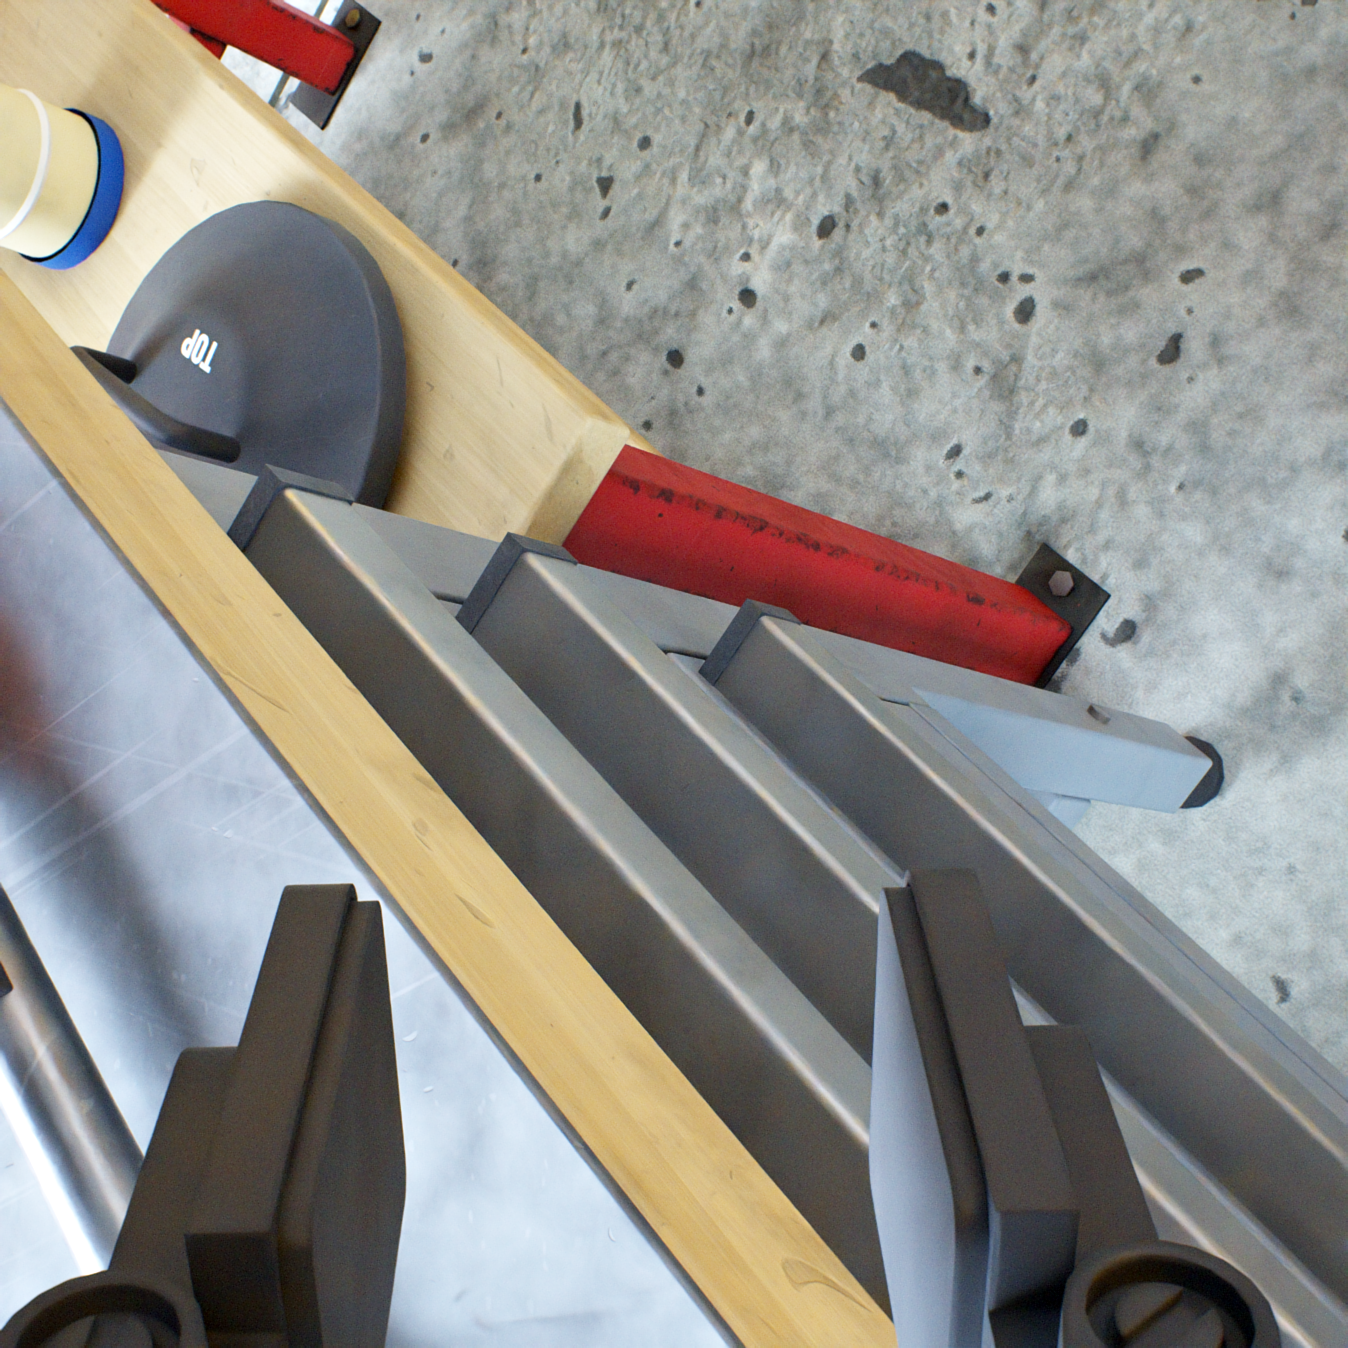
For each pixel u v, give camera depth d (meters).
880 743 0.600
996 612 1.123
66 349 0.447
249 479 0.570
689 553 0.901
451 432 0.826
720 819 0.486
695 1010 0.373
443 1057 0.296
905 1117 0.136
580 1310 0.273
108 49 1.024
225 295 0.860
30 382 0.415
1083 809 1.027
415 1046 0.300
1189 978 0.670
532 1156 0.282
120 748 0.355
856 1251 0.345
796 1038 0.365
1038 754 0.949
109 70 1.020
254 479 0.572
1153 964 0.546
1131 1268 0.112
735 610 0.769
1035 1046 0.138
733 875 0.482
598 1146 0.281
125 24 1.017
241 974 0.327
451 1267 0.289
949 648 1.114
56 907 0.361
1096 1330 0.109
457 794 0.420
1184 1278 0.112
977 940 0.137
